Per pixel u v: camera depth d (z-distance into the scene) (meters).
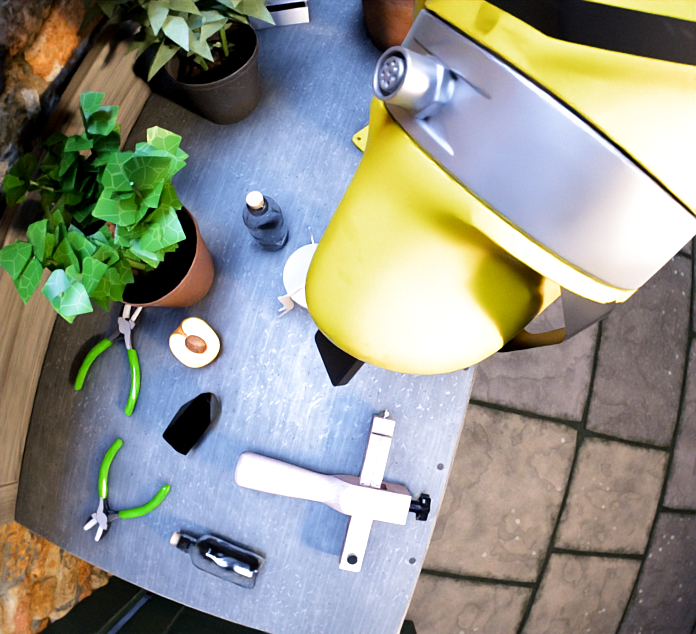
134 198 0.242
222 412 0.432
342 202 0.092
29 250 0.218
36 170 0.353
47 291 0.211
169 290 0.380
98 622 0.653
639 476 1.244
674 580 1.164
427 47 0.064
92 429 0.422
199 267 0.384
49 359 0.435
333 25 0.529
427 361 0.102
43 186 0.268
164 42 0.339
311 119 0.498
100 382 0.433
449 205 0.067
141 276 0.376
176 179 0.479
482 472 1.244
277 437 0.429
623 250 0.061
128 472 0.415
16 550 0.494
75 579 0.678
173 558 0.399
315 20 0.531
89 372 0.434
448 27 0.060
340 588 0.399
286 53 0.518
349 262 0.089
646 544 1.196
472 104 0.059
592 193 0.056
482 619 1.148
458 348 0.099
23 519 0.396
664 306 1.360
